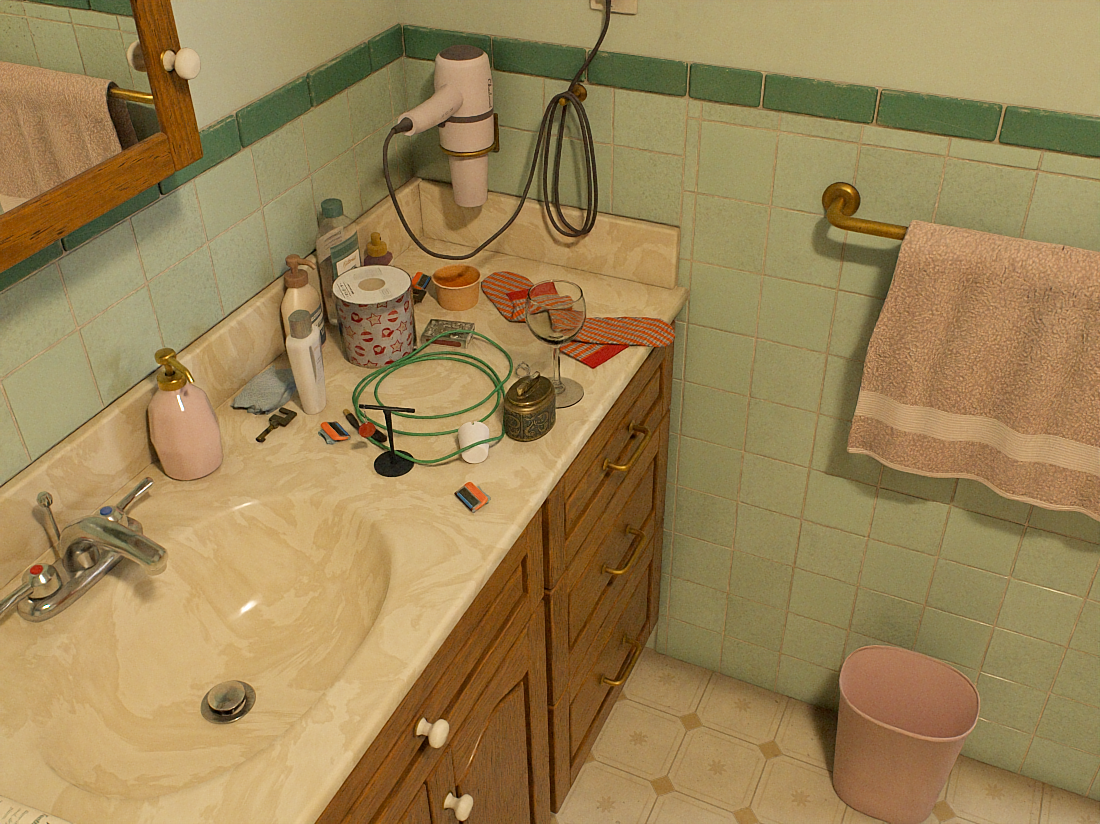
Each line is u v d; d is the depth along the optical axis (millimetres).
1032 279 1359
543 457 1368
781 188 1539
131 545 1129
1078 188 1369
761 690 2117
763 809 1909
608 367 1527
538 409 1369
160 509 1302
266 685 1261
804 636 1995
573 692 1682
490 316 1642
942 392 1496
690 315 1721
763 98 1476
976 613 1799
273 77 1440
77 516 1276
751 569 1961
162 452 1314
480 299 1683
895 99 1401
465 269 1685
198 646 1284
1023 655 1804
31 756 1023
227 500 1313
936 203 1458
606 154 1629
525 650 1427
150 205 1285
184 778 1150
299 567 1340
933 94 1386
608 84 1562
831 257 1564
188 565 1282
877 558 1825
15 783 1000
